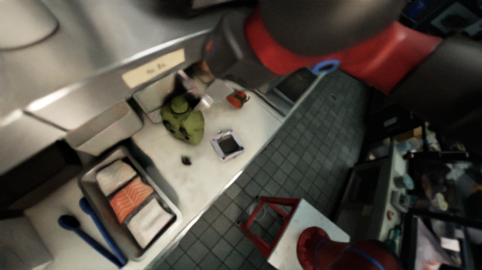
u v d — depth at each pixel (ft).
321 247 1.541
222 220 3.827
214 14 0.585
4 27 0.255
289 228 1.887
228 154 1.725
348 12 0.237
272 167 4.880
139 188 1.226
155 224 1.086
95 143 1.164
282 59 0.405
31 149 0.298
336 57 0.404
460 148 3.253
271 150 5.159
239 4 0.701
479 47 0.295
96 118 1.223
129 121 1.357
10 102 0.240
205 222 3.709
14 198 0.881
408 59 0.413
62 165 1.086
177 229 1.260
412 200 2.346
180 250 3.262
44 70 0.293
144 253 0.964
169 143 1.621
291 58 0.392
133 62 0.383
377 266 0.812
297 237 1.849
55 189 1.093
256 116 2.059
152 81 0.492
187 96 1.735
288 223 1.939
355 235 3.095
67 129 0.349
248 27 0.400
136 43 0.403
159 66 0.468
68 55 0.329
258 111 2.107
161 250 1.148
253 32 0.388
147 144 1.553
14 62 0.282
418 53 0.390
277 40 0.347
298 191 4.685
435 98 0.371
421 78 0.387
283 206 4.359
